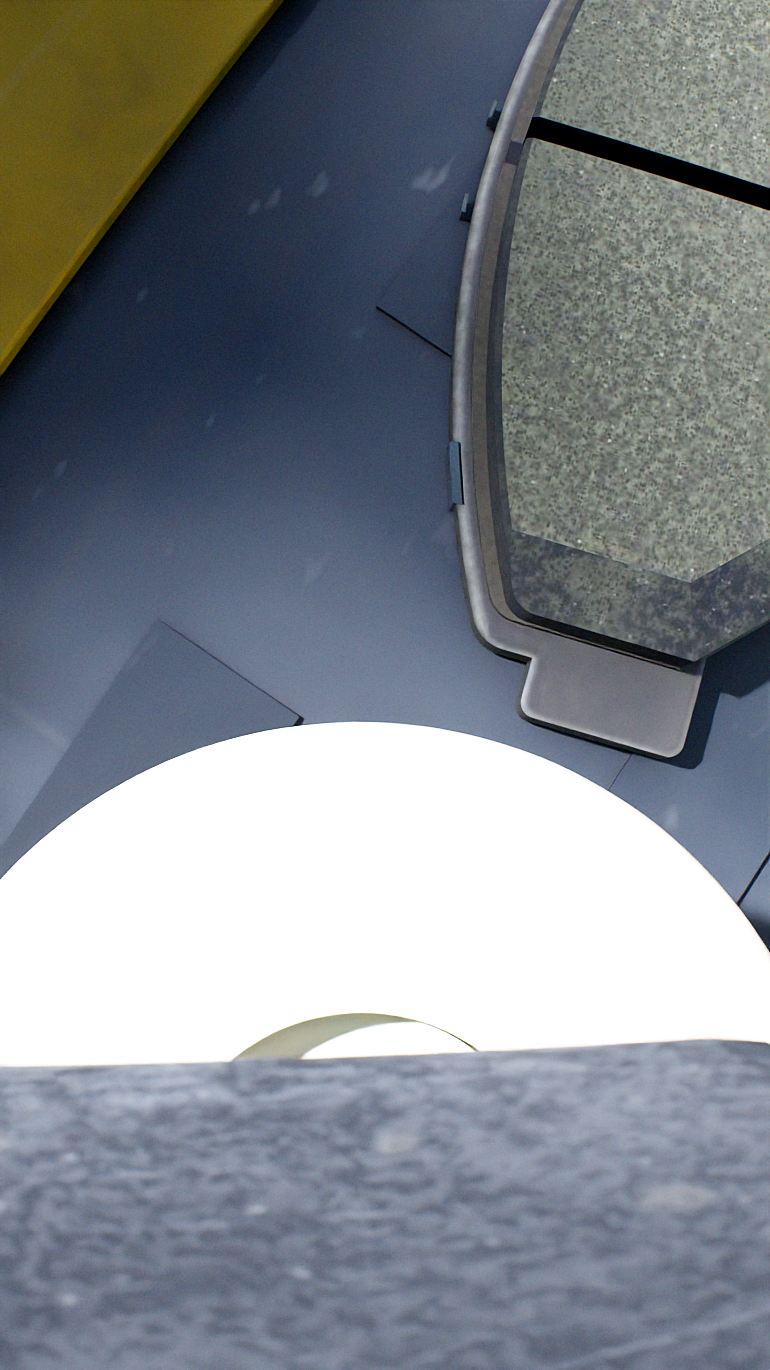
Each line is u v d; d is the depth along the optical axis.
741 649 0.246
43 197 0.242
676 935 0.143
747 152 0.234
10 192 0.242
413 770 0.143
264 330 0.248
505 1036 0.141
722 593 0.230
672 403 0.231
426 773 0.143
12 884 0.140
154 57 0.245
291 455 0.247
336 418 0.248
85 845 0.141
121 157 0.243
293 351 0.248
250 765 0.142
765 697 0.246
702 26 0.236
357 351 0.249
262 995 0.141
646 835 0.143
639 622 0.230
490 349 0.237
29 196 0.242
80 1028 0.140
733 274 0.233
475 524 0.240
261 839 0.142
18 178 0.242
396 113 0.252
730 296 0.232
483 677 0.246
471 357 0.242
